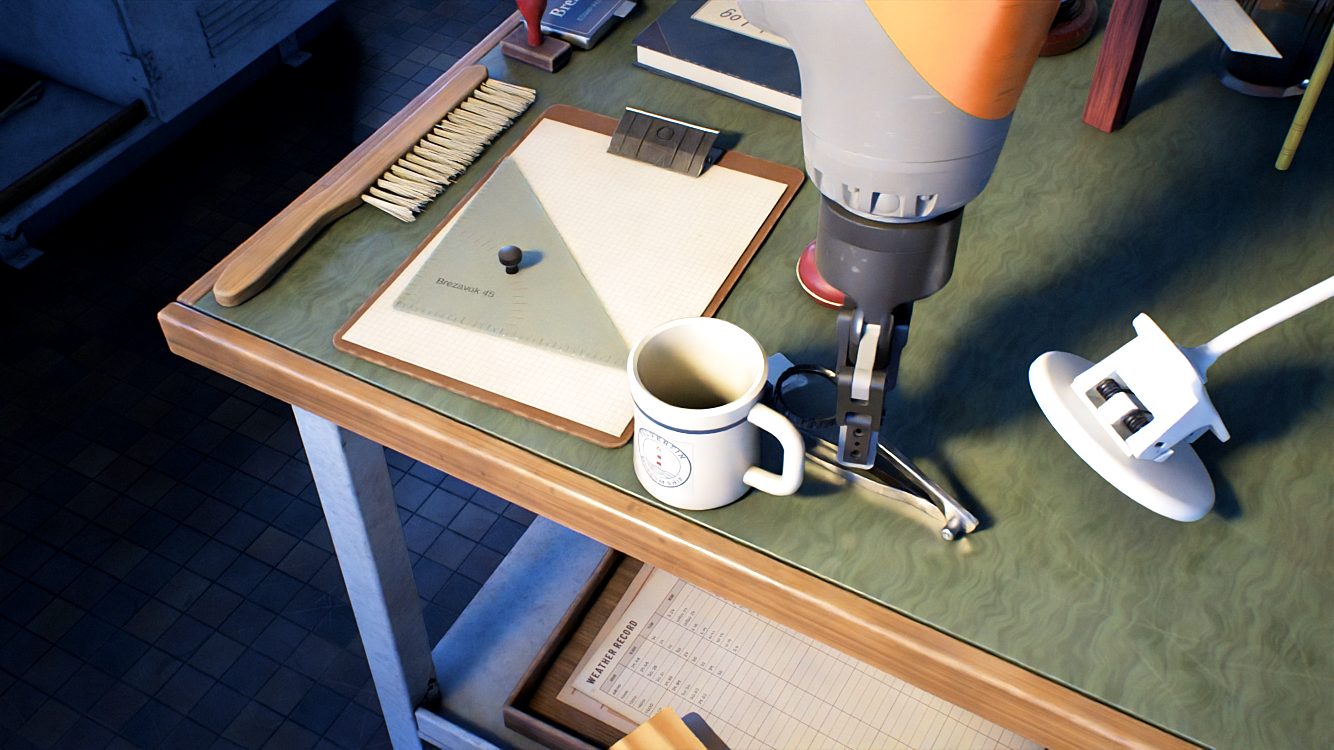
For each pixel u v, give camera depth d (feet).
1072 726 2.362
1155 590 2.523
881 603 2.520
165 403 6.863
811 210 3.332
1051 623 2.477
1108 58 3.394
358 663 5.754
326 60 9.039
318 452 3.527
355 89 8.796
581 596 4.644
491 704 4.495
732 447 2.563
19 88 8.112
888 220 2.285
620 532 2.719
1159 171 3.388
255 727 5.565
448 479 6.450
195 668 5.771
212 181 8.144
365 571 3.852
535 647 4.642
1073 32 3.738
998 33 1.998
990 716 2.467
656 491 2.673
